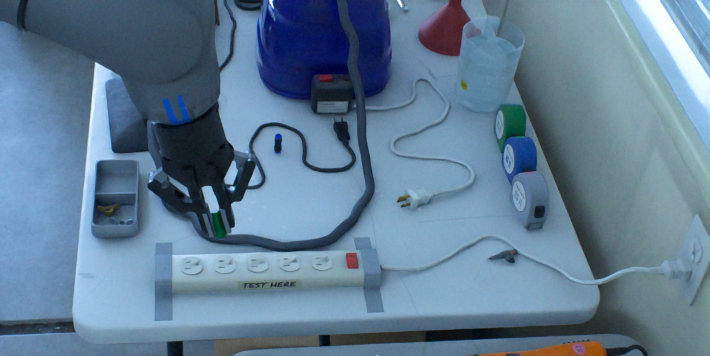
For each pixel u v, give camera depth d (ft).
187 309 4.731
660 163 5.082
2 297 7.793
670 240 4.990
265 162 5.550
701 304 4.698
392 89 6.159
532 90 6.938
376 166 5.616
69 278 7.999
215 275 4.785
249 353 4.578
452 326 4.925
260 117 5.834
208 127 3.782
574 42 6.177
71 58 10.120
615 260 5.636
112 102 5.705
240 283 4.804
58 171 8.892
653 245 5.173
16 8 3.267
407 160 5.680
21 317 7.668
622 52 5.502
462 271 5.086
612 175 5.657
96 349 7.517
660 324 5.110
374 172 5.577
